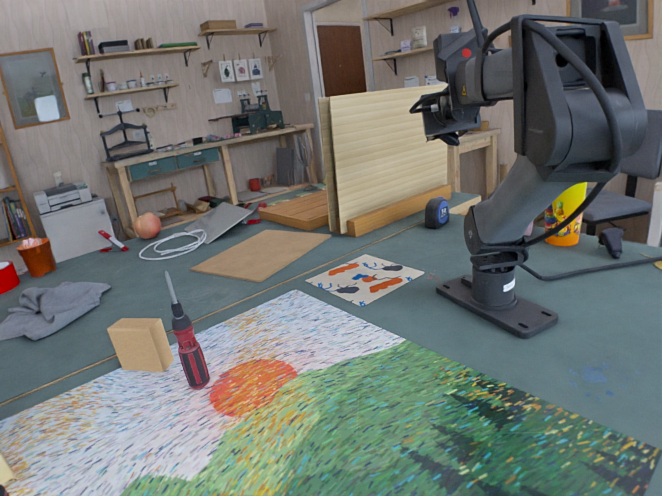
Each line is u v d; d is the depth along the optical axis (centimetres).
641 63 200.0
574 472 32.0
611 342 47.6
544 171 35.0
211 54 413.5
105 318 73.7
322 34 491.6
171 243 114.6
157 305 76.3
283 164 456.9
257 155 473.4
